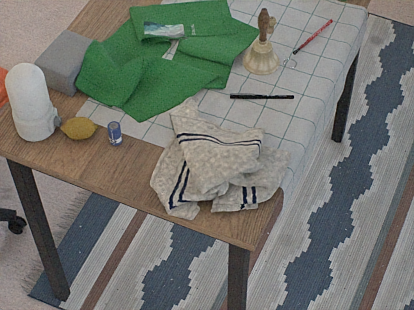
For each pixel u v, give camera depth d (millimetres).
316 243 2356
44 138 1657
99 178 1598
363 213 2416
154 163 1618
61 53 1718
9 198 2483
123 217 2428
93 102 1720
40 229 1937
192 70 1745
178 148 1634
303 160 1663
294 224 2398
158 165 1610
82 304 2248
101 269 2318
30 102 1566
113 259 2338
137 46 1817
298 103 1706
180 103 1711
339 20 1862
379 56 2819
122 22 1872
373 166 2524
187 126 1635
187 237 2380
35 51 2877
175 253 2347
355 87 2731
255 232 1514
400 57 2816
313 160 2544
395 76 2759
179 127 1637
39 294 2269
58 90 1739
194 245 2362
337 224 2394
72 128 1625
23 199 1849
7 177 2533
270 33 1835
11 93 1551
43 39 2914
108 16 1886
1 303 2257
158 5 1899
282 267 2309
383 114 2655
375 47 2847
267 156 1591
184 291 2269
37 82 1550
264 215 1537
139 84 1744
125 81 1709
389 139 2589
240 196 1529
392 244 2346
